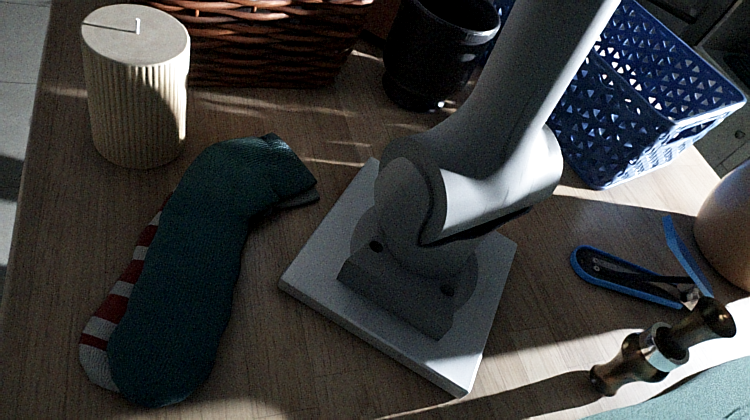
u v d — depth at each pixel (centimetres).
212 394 30.9
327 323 36.4
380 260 36.0
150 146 37.7
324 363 34.5
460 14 53.6
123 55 32.1
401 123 53.0
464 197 28.4
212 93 46.8
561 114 57.4
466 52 47.7
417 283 35.9
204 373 30.2
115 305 31.3
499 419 36.0
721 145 199.6
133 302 30.8
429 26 46.0
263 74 48.0
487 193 29.3
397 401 34.5
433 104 54.6
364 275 35.3
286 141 46.1
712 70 60.6
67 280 32.3
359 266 35.0
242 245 36.2
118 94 33.5
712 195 54.8
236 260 35.3
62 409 27.9
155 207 37.6
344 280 36.7
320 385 33.4
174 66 33.9
